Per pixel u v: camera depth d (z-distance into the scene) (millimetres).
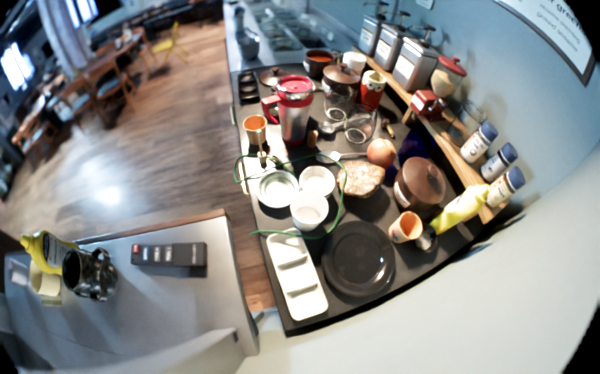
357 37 932
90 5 878
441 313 168
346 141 565
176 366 92
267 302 1096
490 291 131
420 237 417
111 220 1288
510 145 304
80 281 188
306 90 397
